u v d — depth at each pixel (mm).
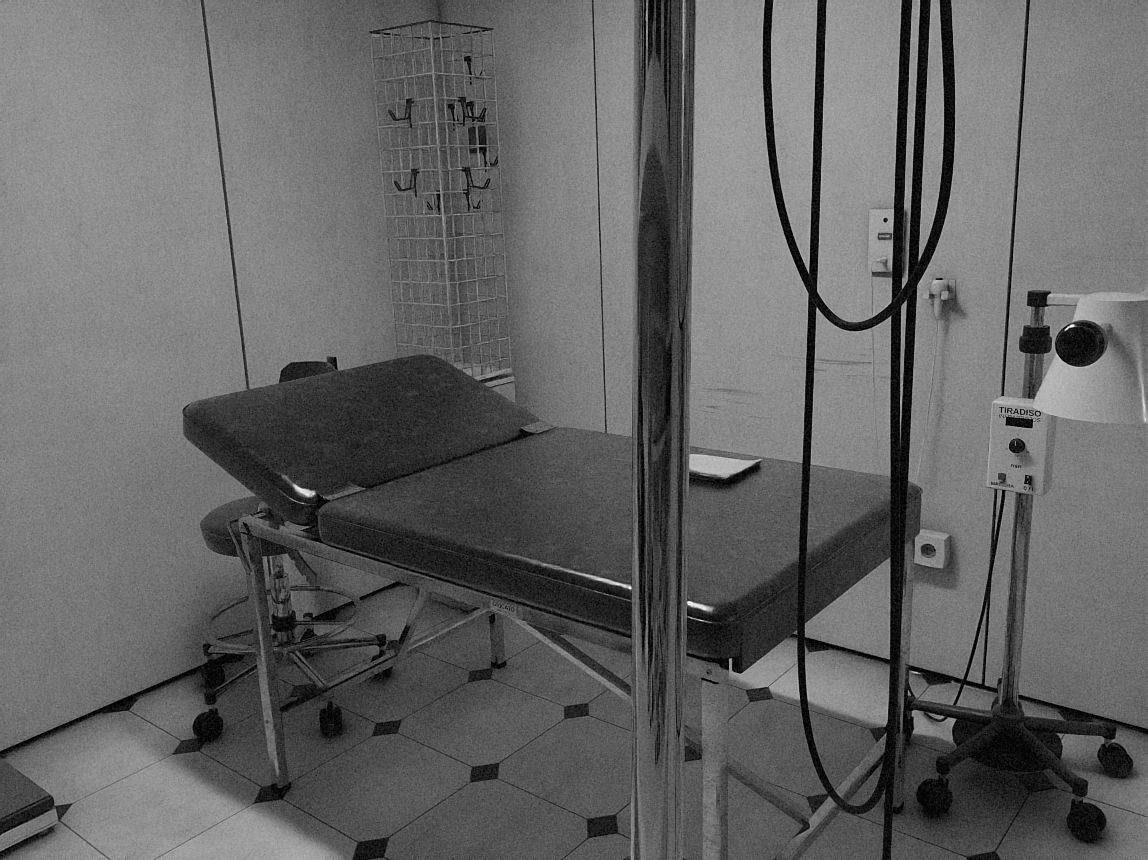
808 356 440
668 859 467
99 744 2460
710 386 2863
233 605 2725
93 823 2149
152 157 2528
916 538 2526
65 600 2494
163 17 2507
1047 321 2266
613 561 1557
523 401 3333
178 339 2643
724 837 1464
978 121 2267
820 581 1574
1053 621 2398
